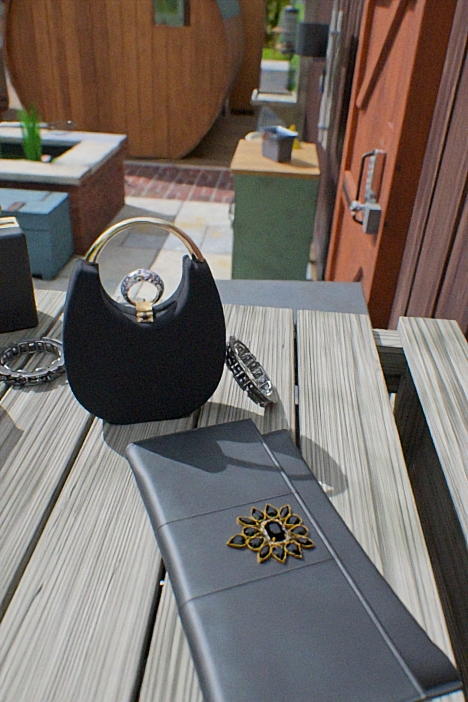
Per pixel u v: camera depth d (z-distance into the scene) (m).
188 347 0.515
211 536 0.414
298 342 0.697
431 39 1.241
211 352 0.524
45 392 0.586
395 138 1.387
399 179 1.402
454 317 1.016
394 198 1.427
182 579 0.383
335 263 2.590
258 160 2.991
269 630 0.355
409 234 1.402
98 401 0.525
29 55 5.909
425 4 1.209
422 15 1.220
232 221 2.984
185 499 0.442
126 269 3.783
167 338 0.506
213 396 0.593
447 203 1.112
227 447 0.497
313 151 3.221
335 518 0.444
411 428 0.803
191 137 6.208
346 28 3.243
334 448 0.533
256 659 0.339
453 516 0.661
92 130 6.254
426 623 0.387
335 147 3.285
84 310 0.474
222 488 0.455
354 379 0.631
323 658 0.342
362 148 2.087
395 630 0.367
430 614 0.393
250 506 0.441
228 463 0.480
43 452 0.511
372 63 1.874
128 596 0.394
